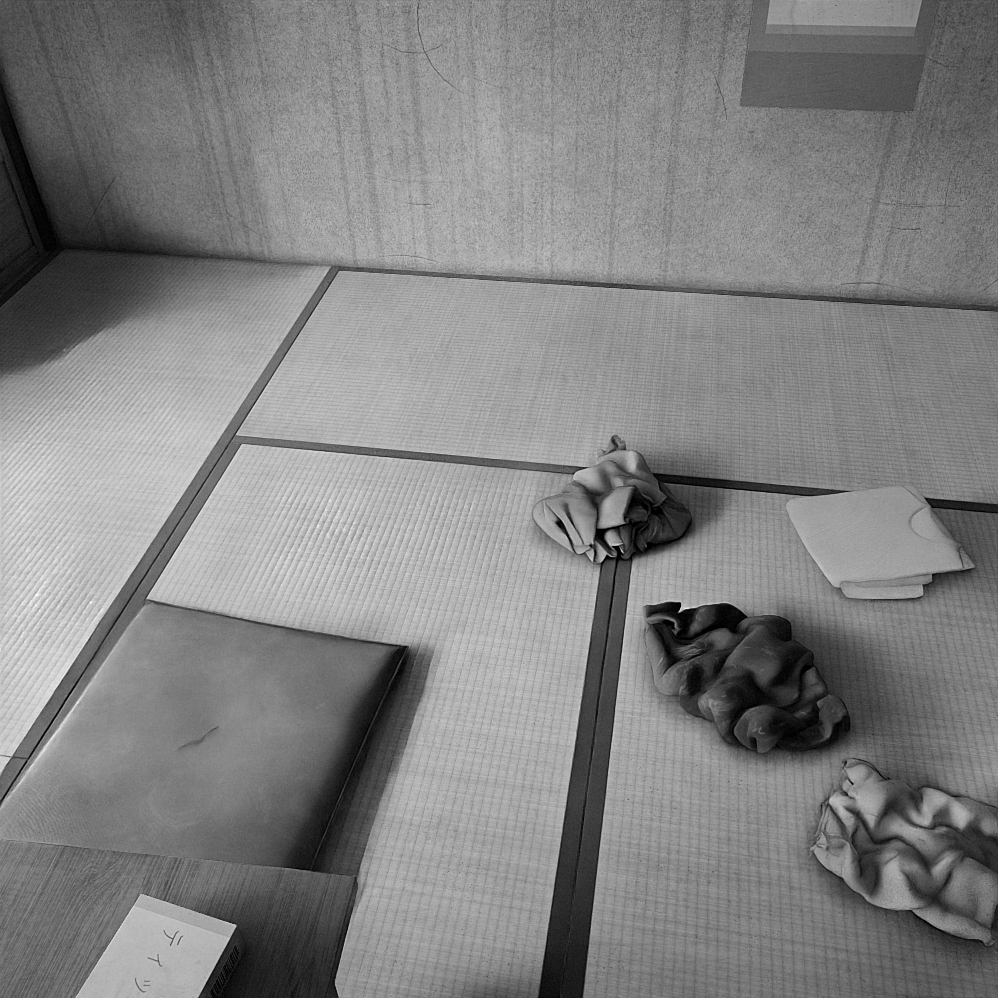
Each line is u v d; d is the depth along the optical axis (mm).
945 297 2659
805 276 2690
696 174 2563
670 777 1575
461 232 2786
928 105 2360
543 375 2456
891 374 2418
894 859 1401
